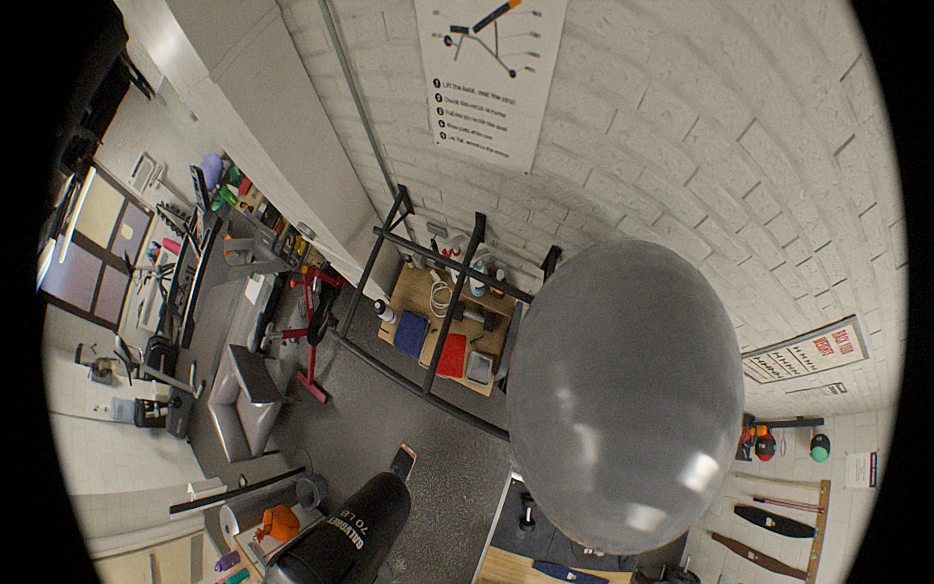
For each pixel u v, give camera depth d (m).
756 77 0.113
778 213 0.193
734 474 1.096
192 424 1.666
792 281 0.226
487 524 1.645
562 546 1.531
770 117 0.125
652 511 0.165
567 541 1.543
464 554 1.556
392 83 0.450
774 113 0.116
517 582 1.442
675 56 0.188
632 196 0.424
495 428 0.575
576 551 1.482
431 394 0.605
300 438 1.824
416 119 0.523
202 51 0.164
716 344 0.174
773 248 0.237
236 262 2.467
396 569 1.485
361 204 0.939
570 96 0.336
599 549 0.224
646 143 0.319
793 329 0.289
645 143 0.320
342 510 0.764
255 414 1.434
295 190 0.571
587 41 0.251
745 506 0.818
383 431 1.894
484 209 0.727
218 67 0.213
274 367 2.033
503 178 0.587
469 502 1.711
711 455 0.144
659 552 1.359
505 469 1.796
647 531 0.169
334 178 0.730
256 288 2.106
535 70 0.321
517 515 1.655
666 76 0.218
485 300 1.075
